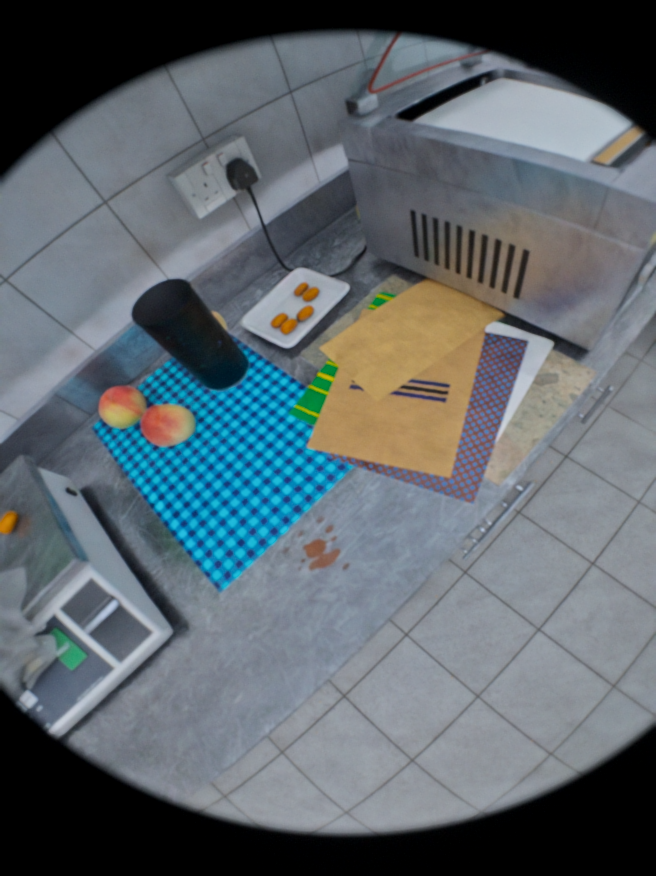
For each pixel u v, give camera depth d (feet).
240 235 2.440
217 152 1.869
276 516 1.849
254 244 2.479
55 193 1.560
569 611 3.799
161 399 2.349
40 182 1.473
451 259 2.011
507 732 3.400
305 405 2.101
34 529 1.598
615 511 4.141
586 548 4.041
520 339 2.000
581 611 3.772
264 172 2.250
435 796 3.224
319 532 1.775
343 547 1.721
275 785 3.536
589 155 1.340
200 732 1.468
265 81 1.840
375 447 1.894
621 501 4.174
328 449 1.946
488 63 1.860
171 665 1.624
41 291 1.809
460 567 4.240
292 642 1.580
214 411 2.217
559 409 1.796
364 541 1.715
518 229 1.563
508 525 4.335
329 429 1.996
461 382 1.951
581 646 3.621
